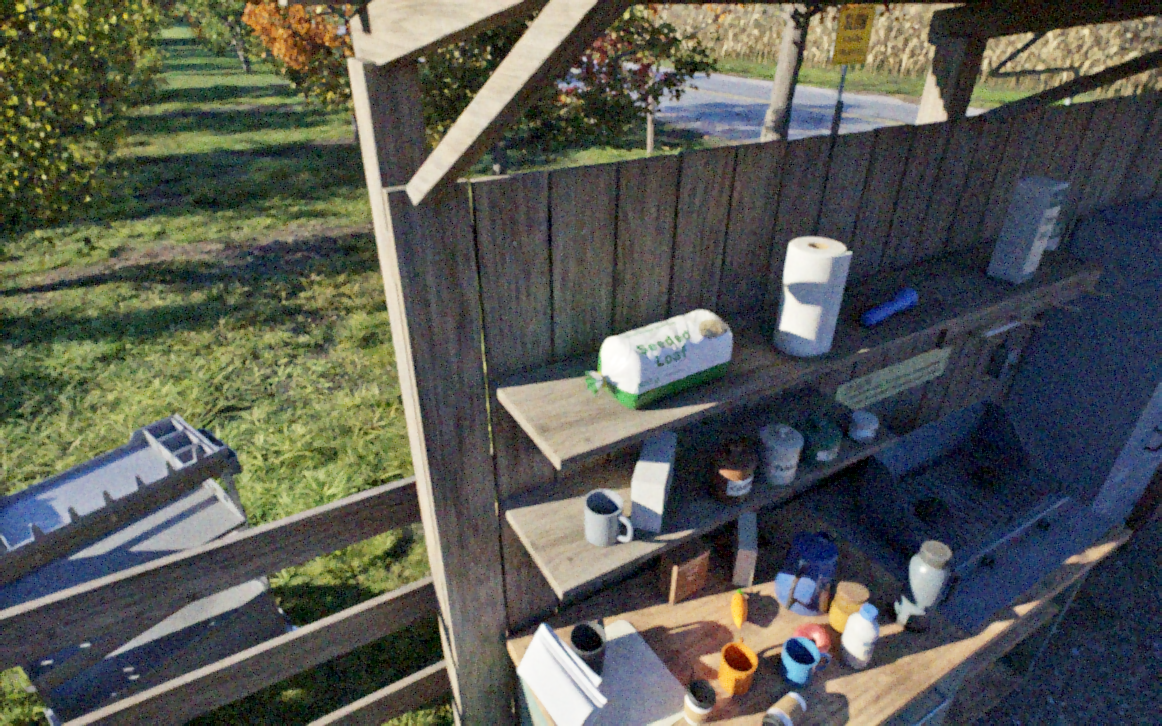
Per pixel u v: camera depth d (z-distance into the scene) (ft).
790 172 4.654
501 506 4.624
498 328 3.969
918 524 6.081
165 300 17.533
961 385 7.722
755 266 4.913
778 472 4.714
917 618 5.217
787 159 4.583
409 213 3.362
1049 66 60.887
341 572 9.361
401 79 3.235
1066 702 7.687
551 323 4.206
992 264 5.653
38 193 16.926
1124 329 7.212
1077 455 7.973
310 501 10.657
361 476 11.169
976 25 5.303
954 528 6.035
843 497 6.763
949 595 5.221
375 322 16.266
